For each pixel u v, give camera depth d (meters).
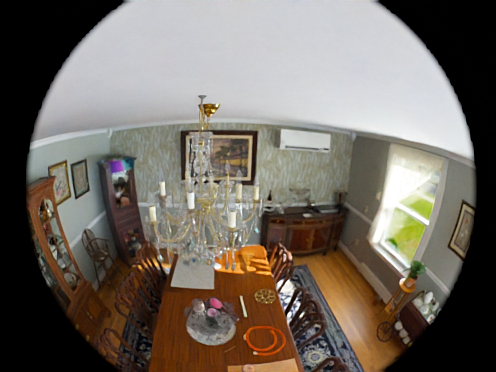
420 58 0.116
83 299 1.078
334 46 0.209
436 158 1.258
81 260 1.653
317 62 0.301
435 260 1.196
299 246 3.152
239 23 0.176
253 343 1.032
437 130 0.505
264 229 3.201
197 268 1.862
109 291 1.913
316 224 3.050
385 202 2.221
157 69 0.337
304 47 0.240
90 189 2.128
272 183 3.241
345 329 1.660
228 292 1.574
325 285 2.569
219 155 2.981
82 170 1.874
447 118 0.278
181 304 1.349
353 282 2.536
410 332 0.840
